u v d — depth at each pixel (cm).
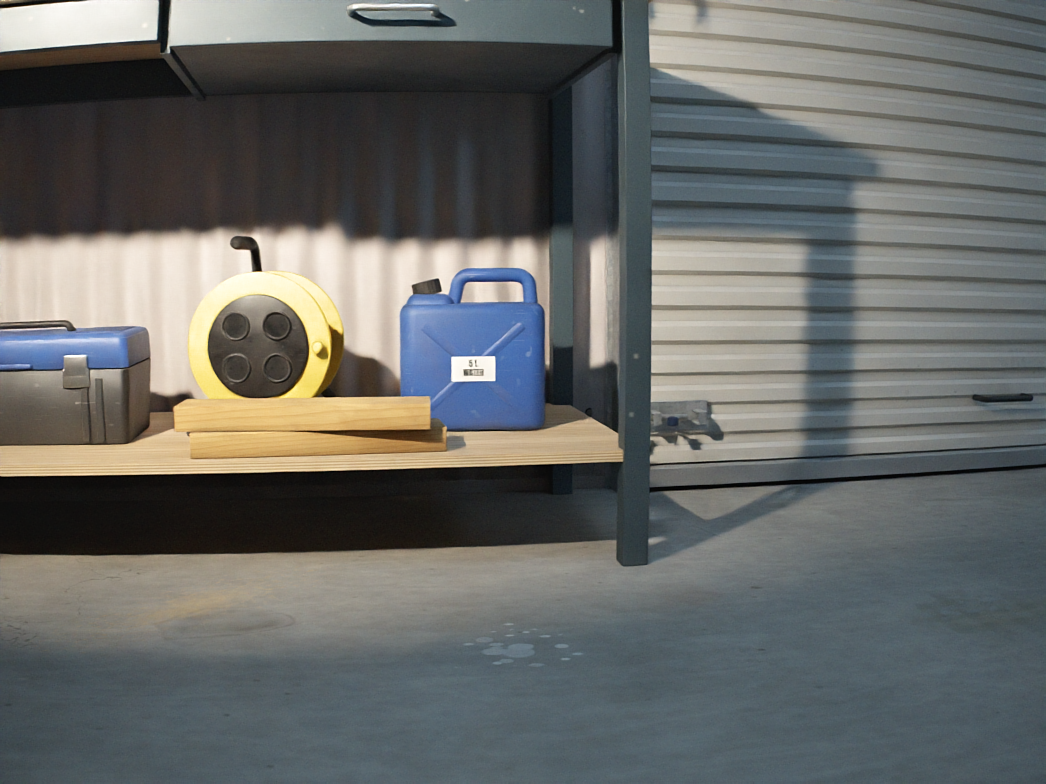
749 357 222.3
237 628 135.9
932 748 96.6
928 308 227.7
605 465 223.4
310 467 157.4
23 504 203.1
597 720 108.4
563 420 195.2
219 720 106.7
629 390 162.5
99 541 177.1
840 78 218.2
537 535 185.5
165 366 209.2
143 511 200.3
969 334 229.9
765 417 224.2
